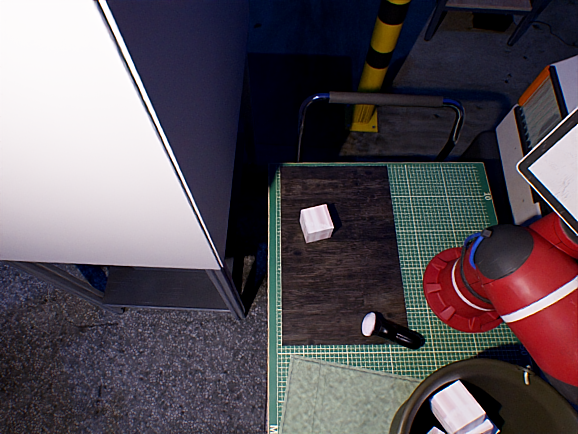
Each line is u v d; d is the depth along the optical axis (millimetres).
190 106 550
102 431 1519
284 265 940
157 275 1523
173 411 1549
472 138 2067
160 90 420
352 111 2056
